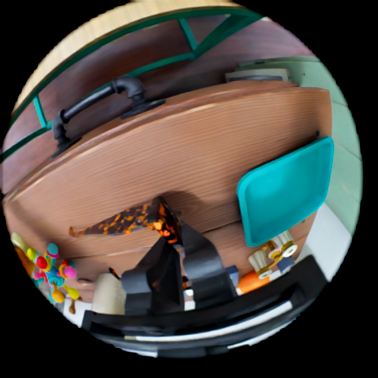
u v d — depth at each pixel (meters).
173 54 0.721
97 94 0.181
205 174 0.156
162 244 0.119
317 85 0.283
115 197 0.157
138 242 0.193
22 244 0.174
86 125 0.855
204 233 0.199
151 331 0.060
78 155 0.133
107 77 0.736
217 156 0.148
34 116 0.727
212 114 0.129
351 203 0.263
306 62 0.271
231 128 0.136
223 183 0.163
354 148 0.222
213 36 0.346
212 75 0.803
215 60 0.756
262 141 0.145
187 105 0.154
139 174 0.148
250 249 0.235
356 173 0.231
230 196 0.172
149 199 0.163
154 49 0.693
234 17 0.198
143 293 0.076
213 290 0.064
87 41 0.129
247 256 0.246
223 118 0.131
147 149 0.138
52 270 0.158
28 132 0.767
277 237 0.203
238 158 0.151
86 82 0.723
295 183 0.172
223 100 0.126
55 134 0.193
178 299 0.098
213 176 0.158
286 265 0.261
